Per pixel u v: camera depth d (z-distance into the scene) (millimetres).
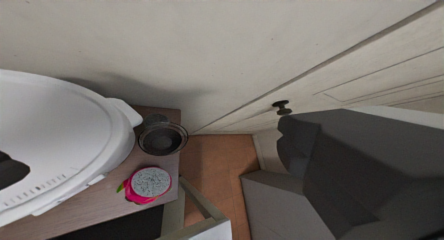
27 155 109
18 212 90
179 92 305
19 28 131
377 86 360
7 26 128
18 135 111
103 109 152
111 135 140
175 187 291
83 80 227
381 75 294
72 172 116
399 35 169
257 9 132
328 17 147
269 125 985
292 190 751
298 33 165
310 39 177
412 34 169
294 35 168
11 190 97
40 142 116
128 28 140
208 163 1121
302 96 391
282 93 339
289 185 840
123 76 225
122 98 312
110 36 148
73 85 143
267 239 831
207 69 225
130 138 176
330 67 233
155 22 136
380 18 154
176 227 651
